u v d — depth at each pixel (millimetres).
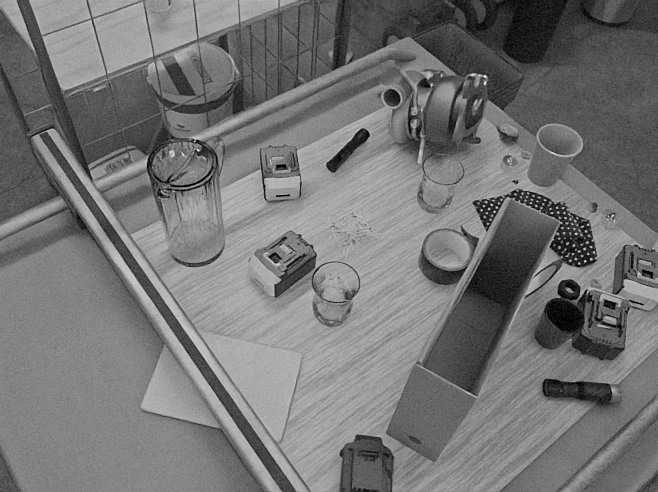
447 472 964
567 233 1212
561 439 1008
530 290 1150
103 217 1085
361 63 1436
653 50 3101
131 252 1050
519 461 981
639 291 1124
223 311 1103
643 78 2969
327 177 1300
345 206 1258
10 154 2455
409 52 1525
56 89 1277
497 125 1426
